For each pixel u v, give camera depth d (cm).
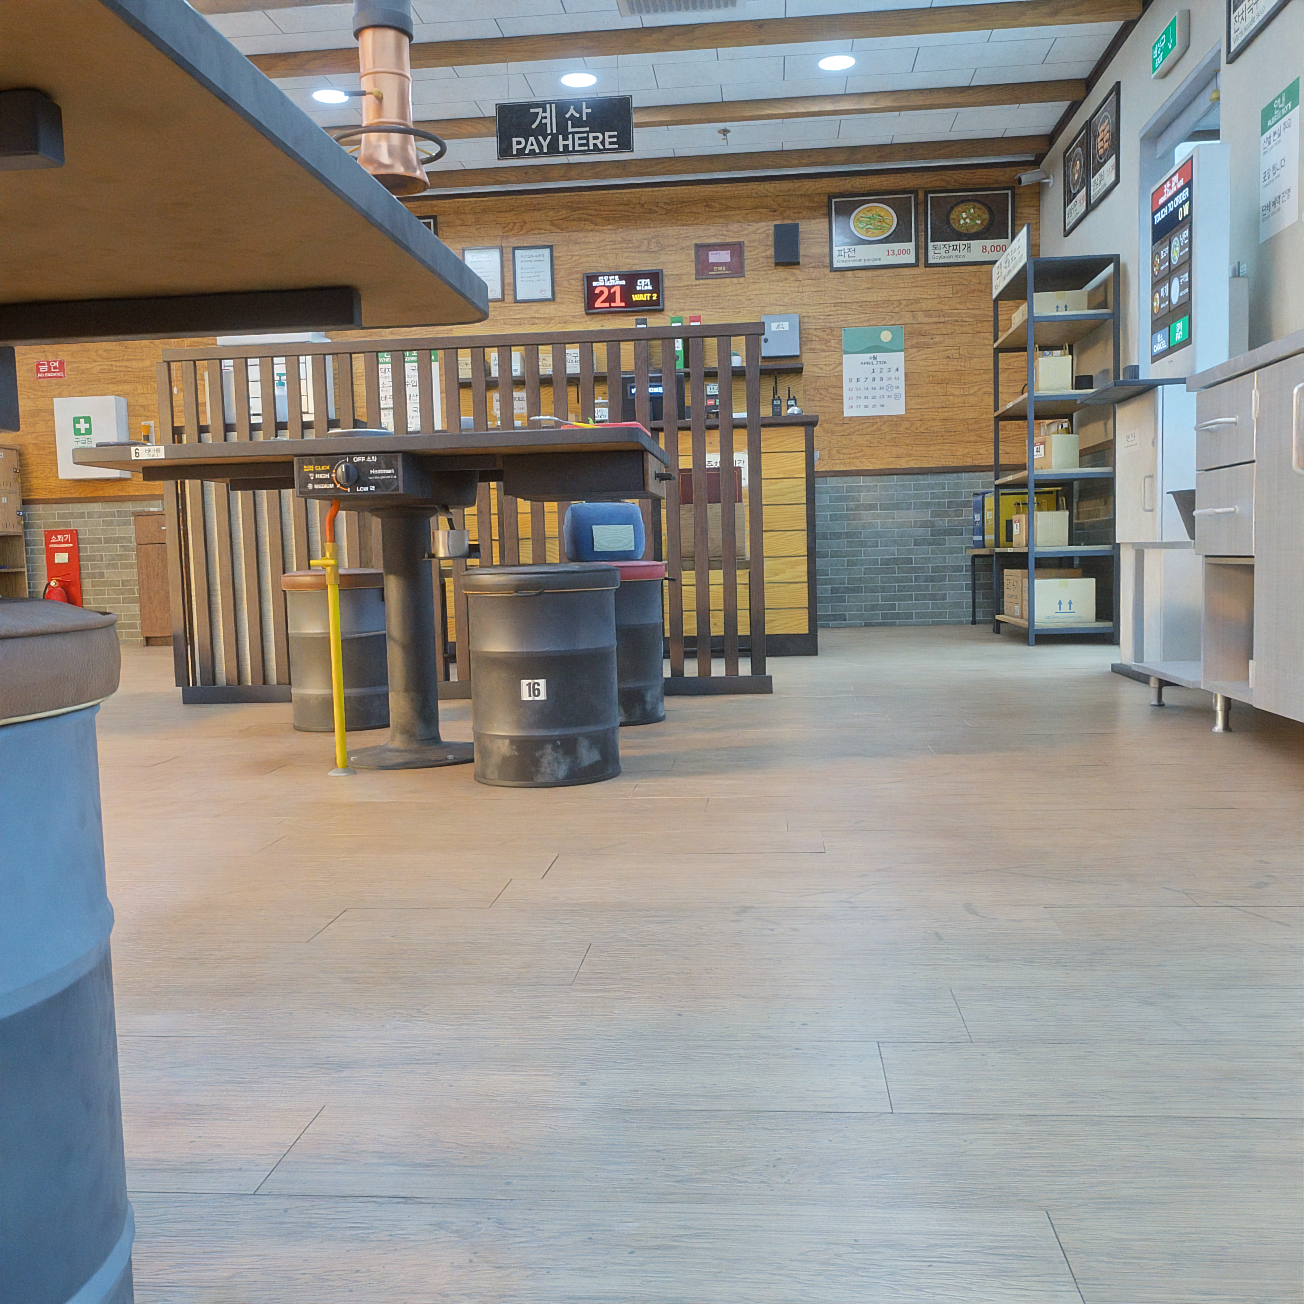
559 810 231.8
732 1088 108.9
